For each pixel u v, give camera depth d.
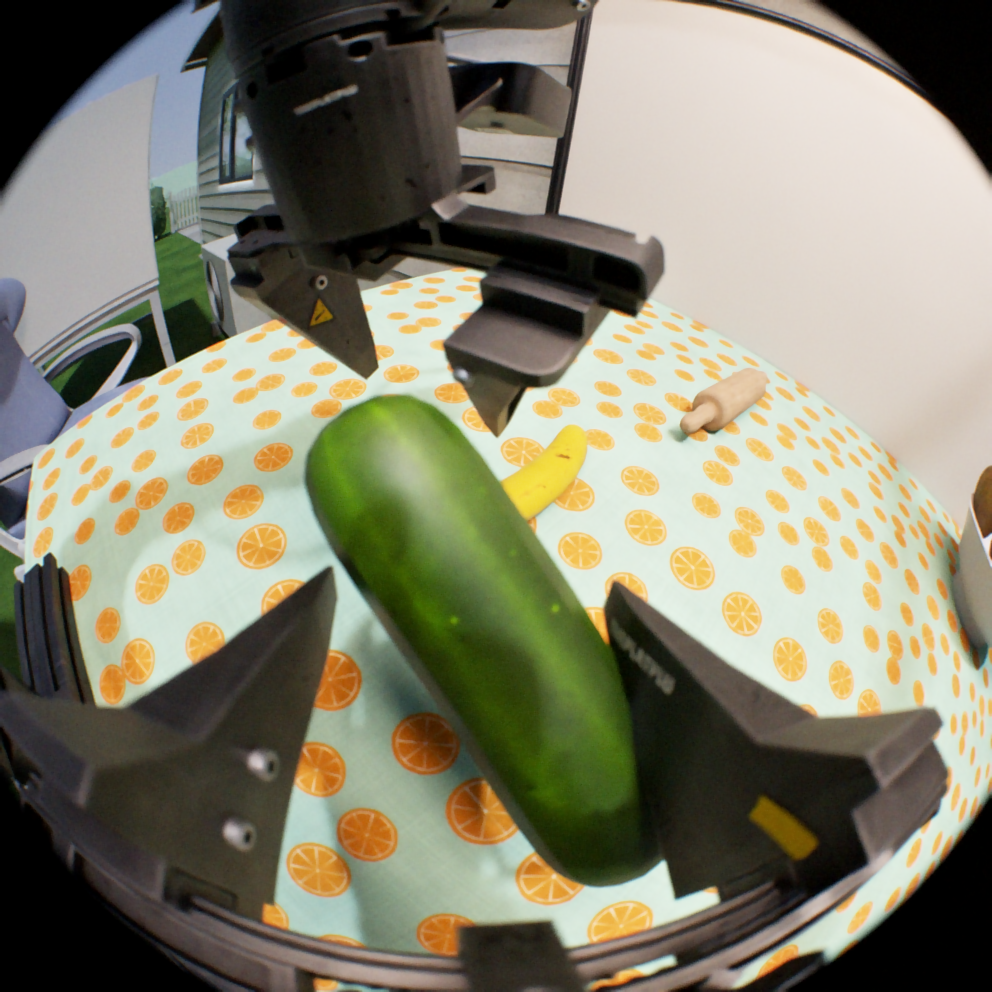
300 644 0.069
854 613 0.238
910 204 0.224
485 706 0.075
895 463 0.426
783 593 0.250
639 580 0.249
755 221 0.446
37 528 0.185
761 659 0.212
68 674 0.110
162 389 0.334
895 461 0.431
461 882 0.119
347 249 0.104
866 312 0.385
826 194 0.333
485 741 0.076
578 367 0.425
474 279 0.592
